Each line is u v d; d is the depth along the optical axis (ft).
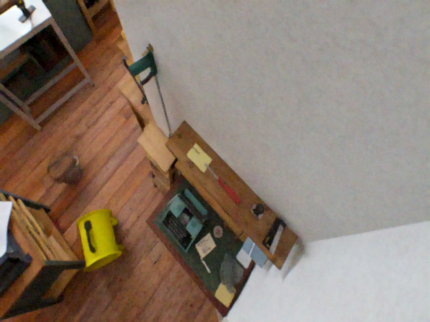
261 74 1.889
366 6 1.076
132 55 3.983
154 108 5.119
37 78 9.509
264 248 3.475
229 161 3.701
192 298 7.639
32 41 9.595
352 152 1.690
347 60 1.298
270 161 2.694
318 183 2.253
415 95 1.156
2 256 4.869
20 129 9.179
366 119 1.439
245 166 3.341
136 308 7.501
